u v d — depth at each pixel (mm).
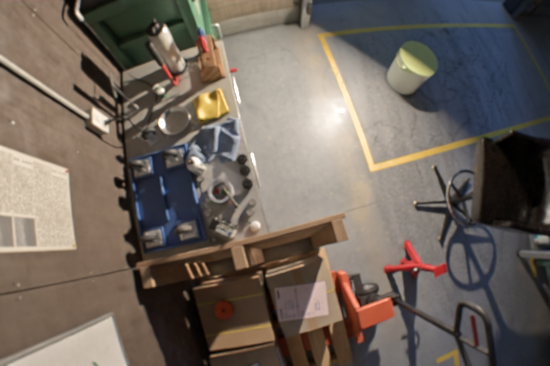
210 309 1432
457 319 833
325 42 2231
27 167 560
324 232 1258
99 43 1070
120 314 813
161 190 1127
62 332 523
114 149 1106
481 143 1271
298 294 1471
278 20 2205
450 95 2148
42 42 657
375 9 2337
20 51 555
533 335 1691
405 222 1922
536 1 2176
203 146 1171
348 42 2236
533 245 1695
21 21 551
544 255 1539
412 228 1912
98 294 734
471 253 1867
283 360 1517
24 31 567
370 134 2057
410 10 2354
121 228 1016
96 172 922
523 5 2200
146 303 1021
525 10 2373
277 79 2147
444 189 1920
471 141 2060
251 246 1245
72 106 793
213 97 1227
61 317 541
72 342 533
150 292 1090
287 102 2105
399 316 1779
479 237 1892
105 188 965
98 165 946
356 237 1901
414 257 1685
